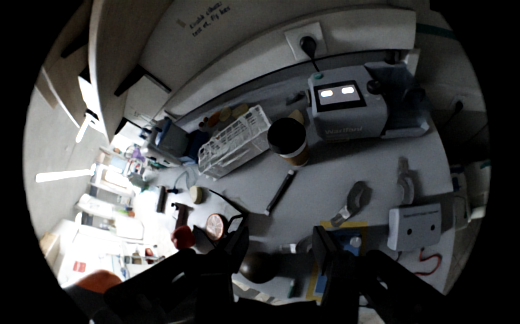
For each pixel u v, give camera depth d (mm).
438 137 106
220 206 346
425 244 62
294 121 196
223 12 203
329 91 194
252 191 312
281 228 241
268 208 267
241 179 345
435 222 63
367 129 177
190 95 444
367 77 160
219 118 502
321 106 193
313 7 164
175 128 515
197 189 401
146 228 2621
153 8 110
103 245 1408
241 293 287
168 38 258
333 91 190
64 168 833
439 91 130
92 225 3527
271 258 189
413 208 99
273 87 431
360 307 88
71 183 1222
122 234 2041
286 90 394
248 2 177
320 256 66
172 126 503
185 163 513
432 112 238
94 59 76
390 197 152
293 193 259
